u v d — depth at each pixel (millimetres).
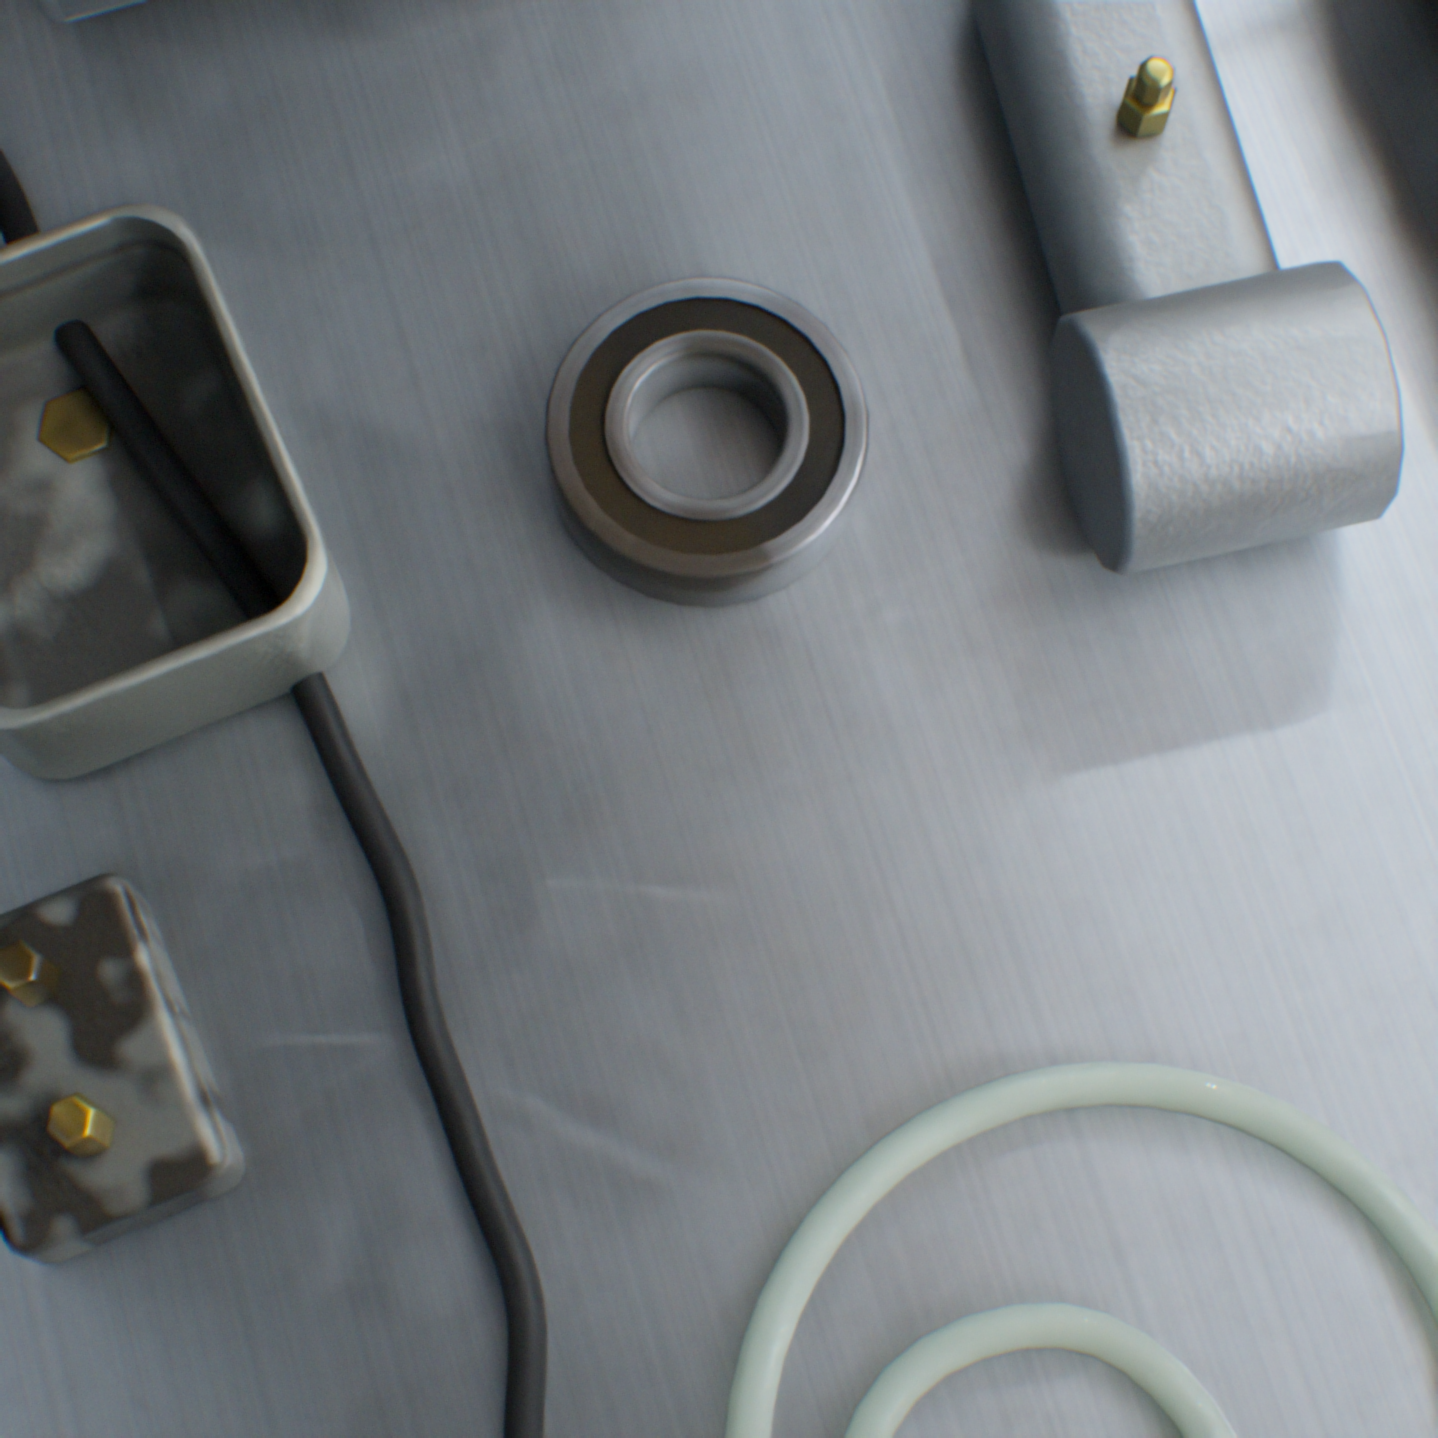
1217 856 422
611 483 424
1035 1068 413
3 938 397
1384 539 437
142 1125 389
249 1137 409
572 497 422
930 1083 412
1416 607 434
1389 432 403
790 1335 401
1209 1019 415
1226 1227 406
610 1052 413
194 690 404
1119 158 425
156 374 441
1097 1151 409
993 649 432
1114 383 400
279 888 420
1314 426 401
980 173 455
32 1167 387
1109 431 402
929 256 451
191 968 416
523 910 419
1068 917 419
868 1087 412
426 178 454
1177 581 435
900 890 420
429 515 437
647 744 427
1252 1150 409
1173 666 431
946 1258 404
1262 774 426
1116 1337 401
